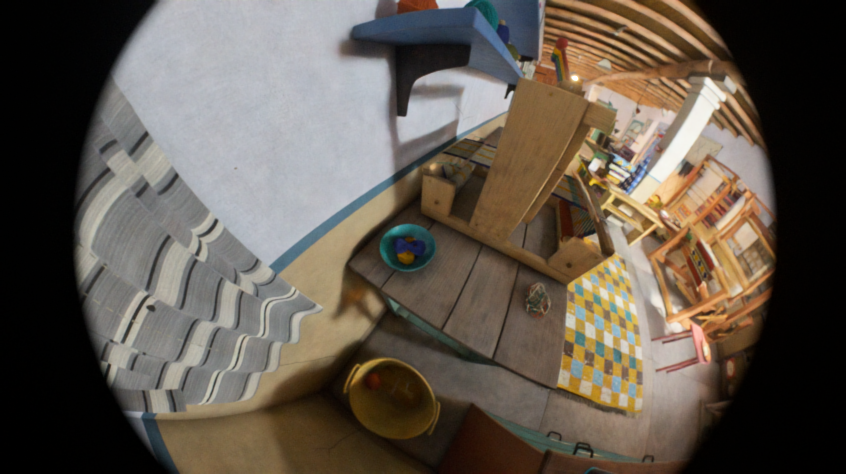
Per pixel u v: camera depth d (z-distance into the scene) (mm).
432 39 195
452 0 274
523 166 318
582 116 200
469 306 402
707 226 1119
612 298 1142
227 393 151
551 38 2360
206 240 118
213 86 86
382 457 425
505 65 335
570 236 453
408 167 540
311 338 444
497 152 331
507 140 303
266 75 129
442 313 388
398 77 302
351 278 528
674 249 1428
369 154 365
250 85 120
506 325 371
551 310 395
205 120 96
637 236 1527
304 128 213
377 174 423
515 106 253
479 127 1080
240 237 189
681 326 793
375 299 802
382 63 261
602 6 735
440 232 566
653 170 1228
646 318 964
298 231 287
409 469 413
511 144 303
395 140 420
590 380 725
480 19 121
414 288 427
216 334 153
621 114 4498
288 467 171
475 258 505
